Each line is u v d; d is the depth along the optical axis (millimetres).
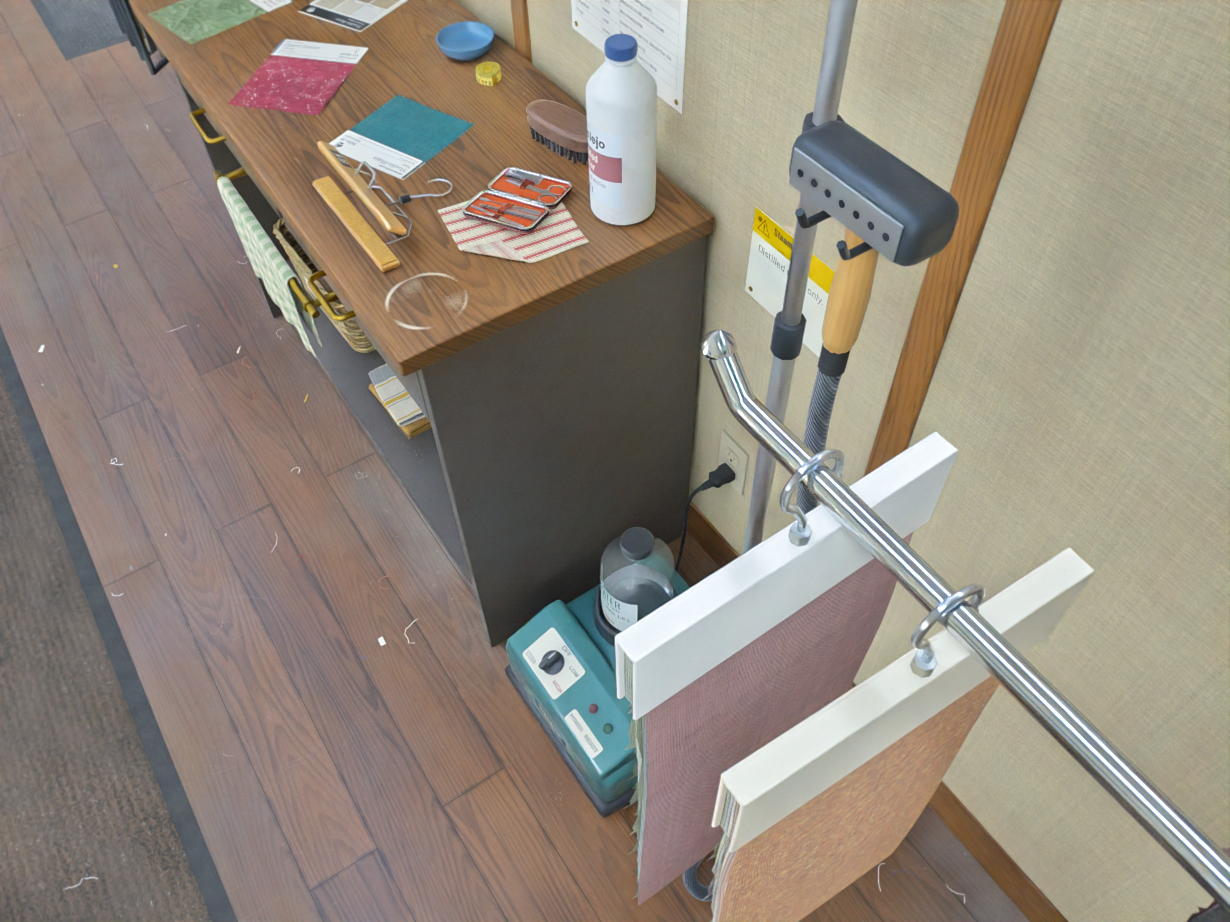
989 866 1580
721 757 530
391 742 1761
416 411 1983
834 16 756
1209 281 798
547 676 1645
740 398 381
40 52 3296
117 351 2393
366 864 1629
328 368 2131
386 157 1475
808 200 891
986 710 1385
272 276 1680
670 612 378
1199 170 762
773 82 1150
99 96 3113
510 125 1523
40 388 2321
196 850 1645
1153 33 743
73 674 1850
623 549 1545
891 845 633
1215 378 835
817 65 1074
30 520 2076
